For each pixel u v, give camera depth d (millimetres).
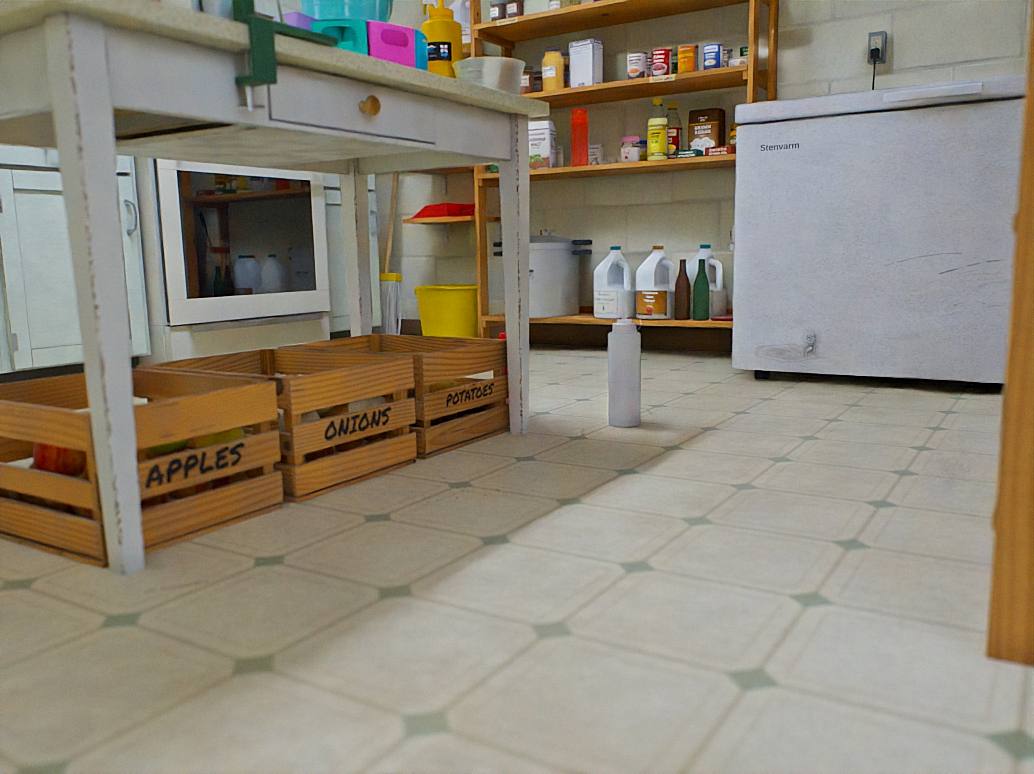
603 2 3286
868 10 3076
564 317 3612
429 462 1784
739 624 988
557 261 3579
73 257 1123
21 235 2595
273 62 1265
